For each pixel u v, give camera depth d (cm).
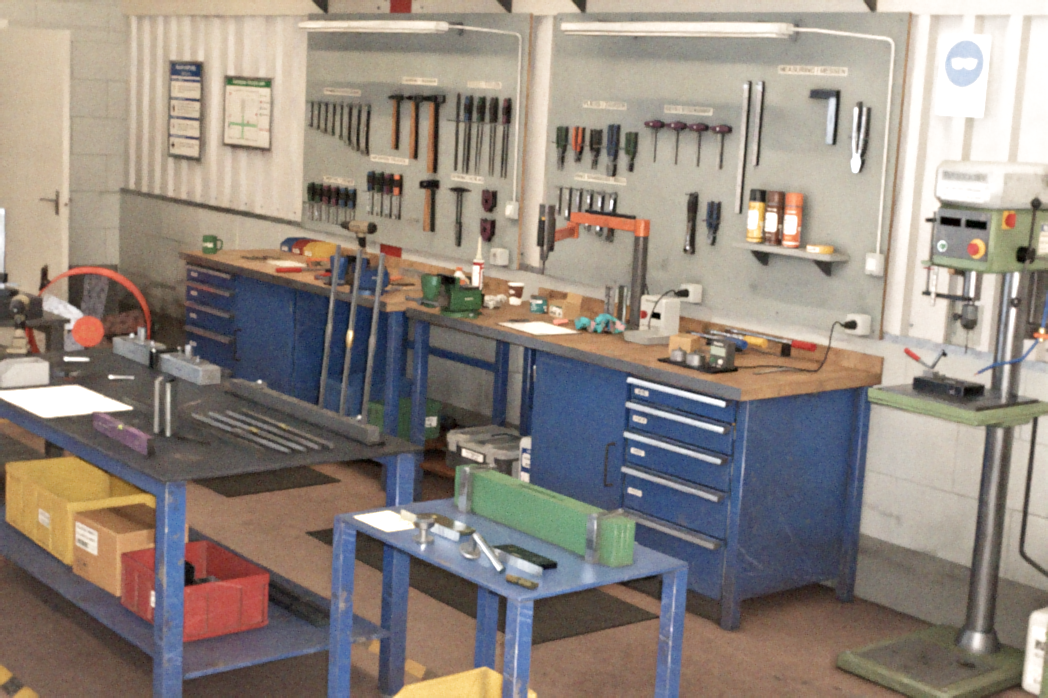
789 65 611.2
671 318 648.7
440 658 514.8
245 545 626.2
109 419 460.6
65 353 589.1
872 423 592.9
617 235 693.1
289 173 909.3
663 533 578.0
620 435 592.7
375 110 833.1
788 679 513.4
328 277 712.9
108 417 463.1
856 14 584.7
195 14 984.1
